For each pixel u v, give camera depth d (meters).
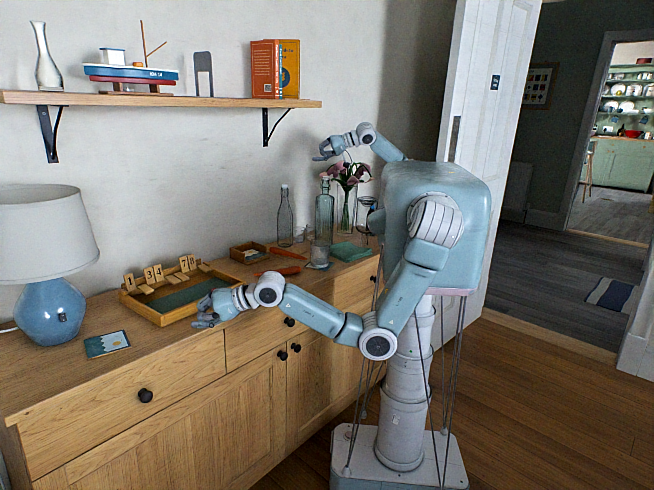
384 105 2.231
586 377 2.325
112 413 1.008
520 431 1.927
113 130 1.245
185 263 1.399
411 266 0.903
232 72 1.493
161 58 1.296
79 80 1.149
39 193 1.063
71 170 1.189
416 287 0.922
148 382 1.060
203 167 1.501
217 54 1.432
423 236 0.868
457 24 1.761
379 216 1.159
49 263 0.925
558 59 4.584
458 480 1.387
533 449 1.832
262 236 1.805
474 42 1.876
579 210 5.920
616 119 7.312
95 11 1.138
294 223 1.937
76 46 1.125
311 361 1.597
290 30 1.638
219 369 1.234
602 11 4.250
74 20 1.108
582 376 2.332
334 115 1.954
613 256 4.180
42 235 0.908
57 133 1.142
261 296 0.952
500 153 2.437
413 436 1.366
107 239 1.312
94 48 1.157
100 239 1.297
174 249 1.498
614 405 2.122
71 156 1.180
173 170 1.418
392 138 2.370
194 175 1.482
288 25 1.625
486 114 2.134
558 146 4.774
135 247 1.387
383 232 1.175
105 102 1.028
